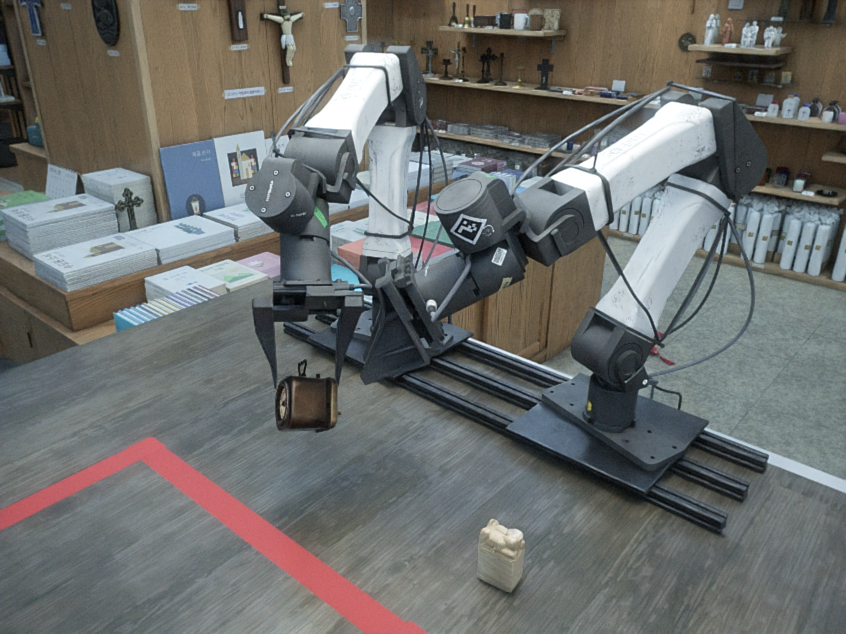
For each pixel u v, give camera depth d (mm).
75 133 2497
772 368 2906
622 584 725
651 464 849
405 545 773
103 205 2150
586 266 2976
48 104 2567
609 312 866
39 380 1086
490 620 683
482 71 4747
